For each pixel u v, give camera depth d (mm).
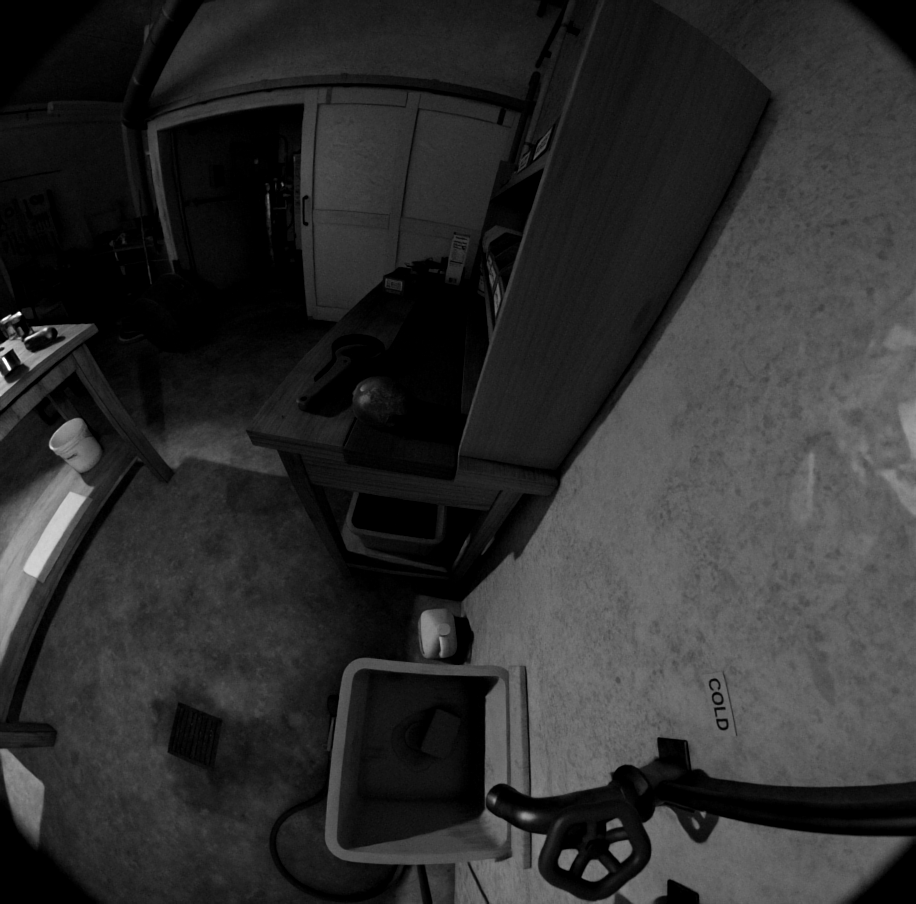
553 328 278
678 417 230
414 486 514
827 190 66
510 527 661
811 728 55
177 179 1210
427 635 794
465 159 1422
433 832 257
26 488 552
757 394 149
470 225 1798
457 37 766
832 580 80
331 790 245
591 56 88
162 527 861
